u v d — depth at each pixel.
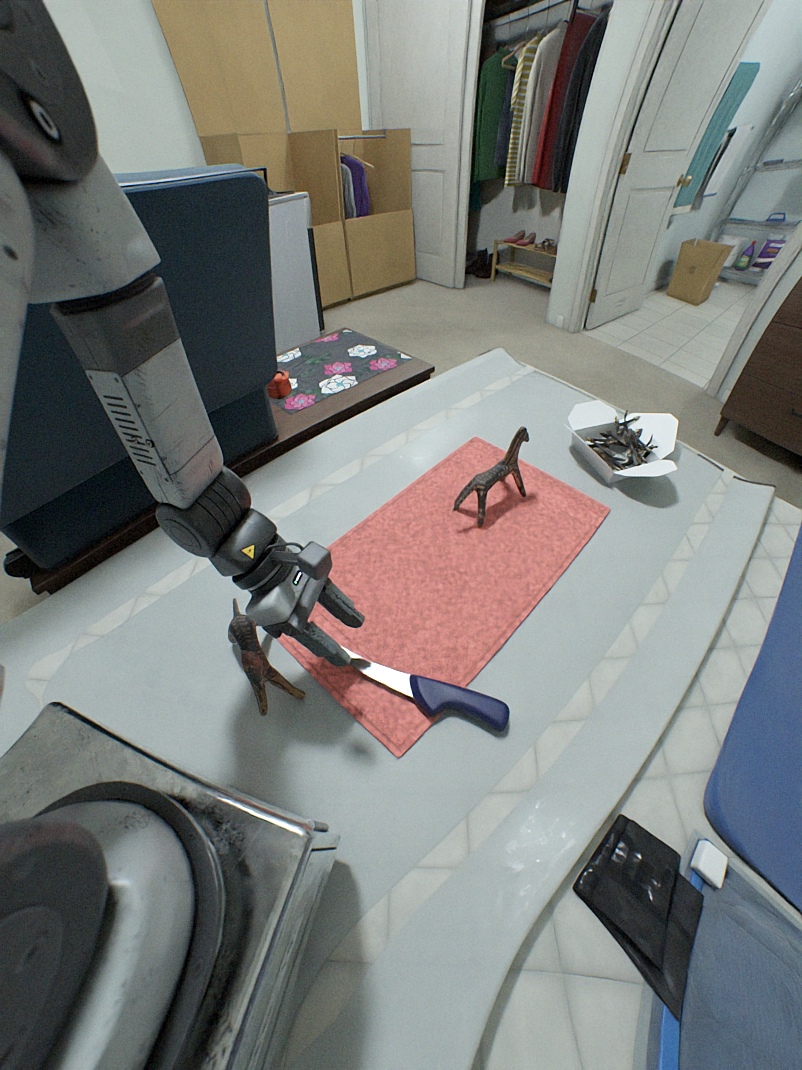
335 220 2.468
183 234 0.490
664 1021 0.318
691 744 0.468
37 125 0.145
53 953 0.124
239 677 0.553
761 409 1.550
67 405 0.540
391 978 0.330
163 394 0.277
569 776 0.458
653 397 2.027
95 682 0.532
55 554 0.724
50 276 0.188
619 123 1.670
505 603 0.625
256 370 0.788
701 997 0.329
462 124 2.223
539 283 3.240
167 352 0.268
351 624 0.516
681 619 0.598
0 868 0.109
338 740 0.498
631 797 0.432
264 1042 0.226
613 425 0.898
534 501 0.766
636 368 2.243
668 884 0.357
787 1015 0.296
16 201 0.141
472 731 0.505
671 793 0.430
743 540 0.701
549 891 0.372
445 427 0.930
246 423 0.917
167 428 0.290
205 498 0.364
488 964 0.335
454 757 0.483
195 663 0.564
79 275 0.189
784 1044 0.292
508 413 0.968
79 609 0.616
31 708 0.499
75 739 0.266
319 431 1.074
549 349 2.357
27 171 0.154
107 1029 0.135
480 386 1.050
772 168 3.340
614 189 1.922
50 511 0.677
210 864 0.196
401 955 0.340
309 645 0.455
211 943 0.175
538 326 2.594
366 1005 0.321
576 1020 0.317
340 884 0.382
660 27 1.516
